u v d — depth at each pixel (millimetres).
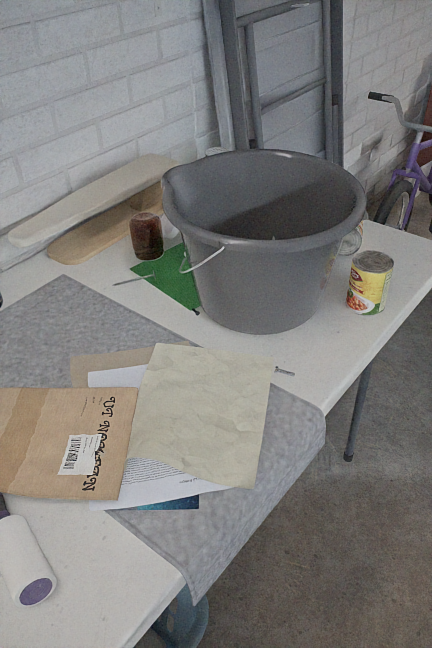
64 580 681
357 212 874
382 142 2675
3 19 1016
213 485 771
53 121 1190
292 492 1607
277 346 997
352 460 1686
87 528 734
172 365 958
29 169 1184
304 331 1027
